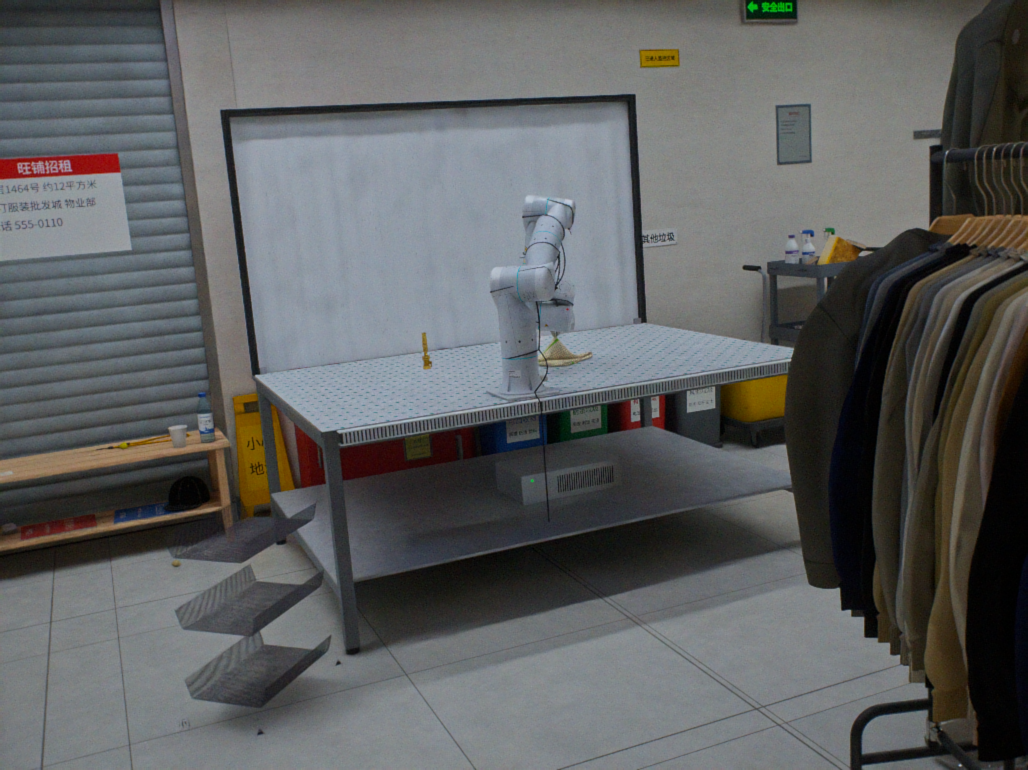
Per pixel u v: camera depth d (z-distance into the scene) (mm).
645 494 3973
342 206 4382
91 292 4530
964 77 2083
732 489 3955
